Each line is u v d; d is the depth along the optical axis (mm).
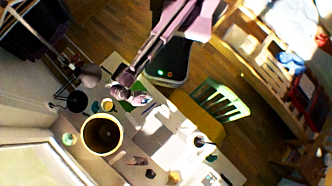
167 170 1099
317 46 1493
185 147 1117
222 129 1390
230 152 1802
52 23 1030
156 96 1208
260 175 1724
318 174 1096
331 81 1409
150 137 1142
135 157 1091
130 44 2082
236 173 1083
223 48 1703
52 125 1103
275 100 1554
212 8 941
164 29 859
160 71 1742
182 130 1160
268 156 1754
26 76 1127
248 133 1822
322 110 1509
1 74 770
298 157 1520
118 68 1248
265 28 1777
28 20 853
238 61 1655
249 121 1845
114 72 1244
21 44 936
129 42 2087
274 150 1760
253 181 1719
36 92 1070
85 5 1767
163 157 1115
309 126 1492
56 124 1103
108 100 1163
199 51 2020
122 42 2093
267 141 1787
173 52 1769
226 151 1808
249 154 1780
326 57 1461
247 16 2078
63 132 1091
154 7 1177
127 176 1129
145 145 1135
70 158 978
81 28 2166
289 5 1455
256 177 1724
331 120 1413
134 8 2173
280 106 1539
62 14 1008
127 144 1165
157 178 1115
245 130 1831
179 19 869
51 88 1512
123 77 844
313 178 1127
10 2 591
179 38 1793
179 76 1723
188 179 1046
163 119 1179
